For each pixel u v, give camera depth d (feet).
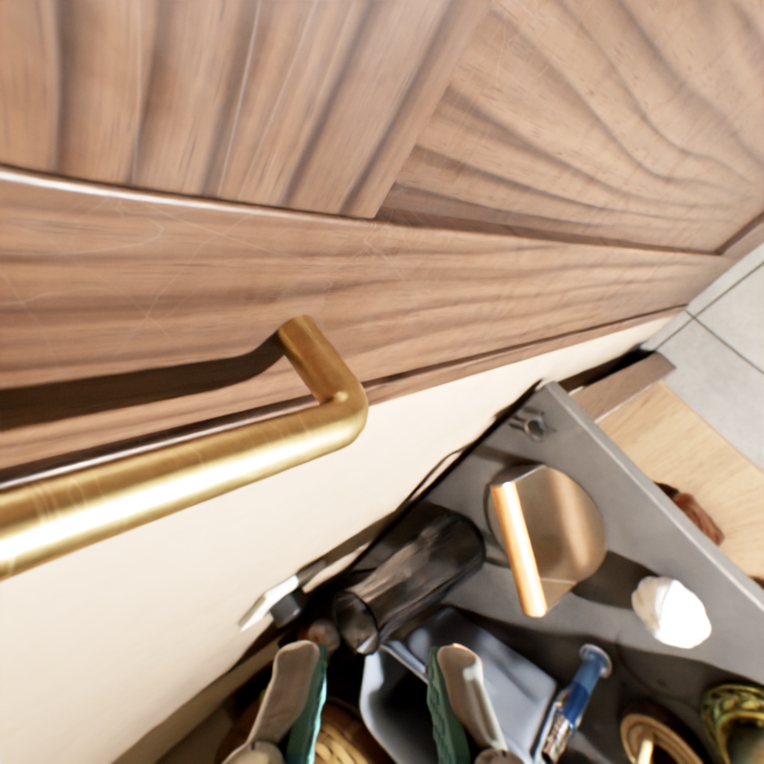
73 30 0.270
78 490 0.322
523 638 2.049
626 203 1.068
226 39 0.308
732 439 2.939
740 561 2.623
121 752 2.610
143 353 0.468
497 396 1.636
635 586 1.723
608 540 1.755
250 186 0.396
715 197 1.489
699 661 1.646
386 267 0.606
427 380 1.028
